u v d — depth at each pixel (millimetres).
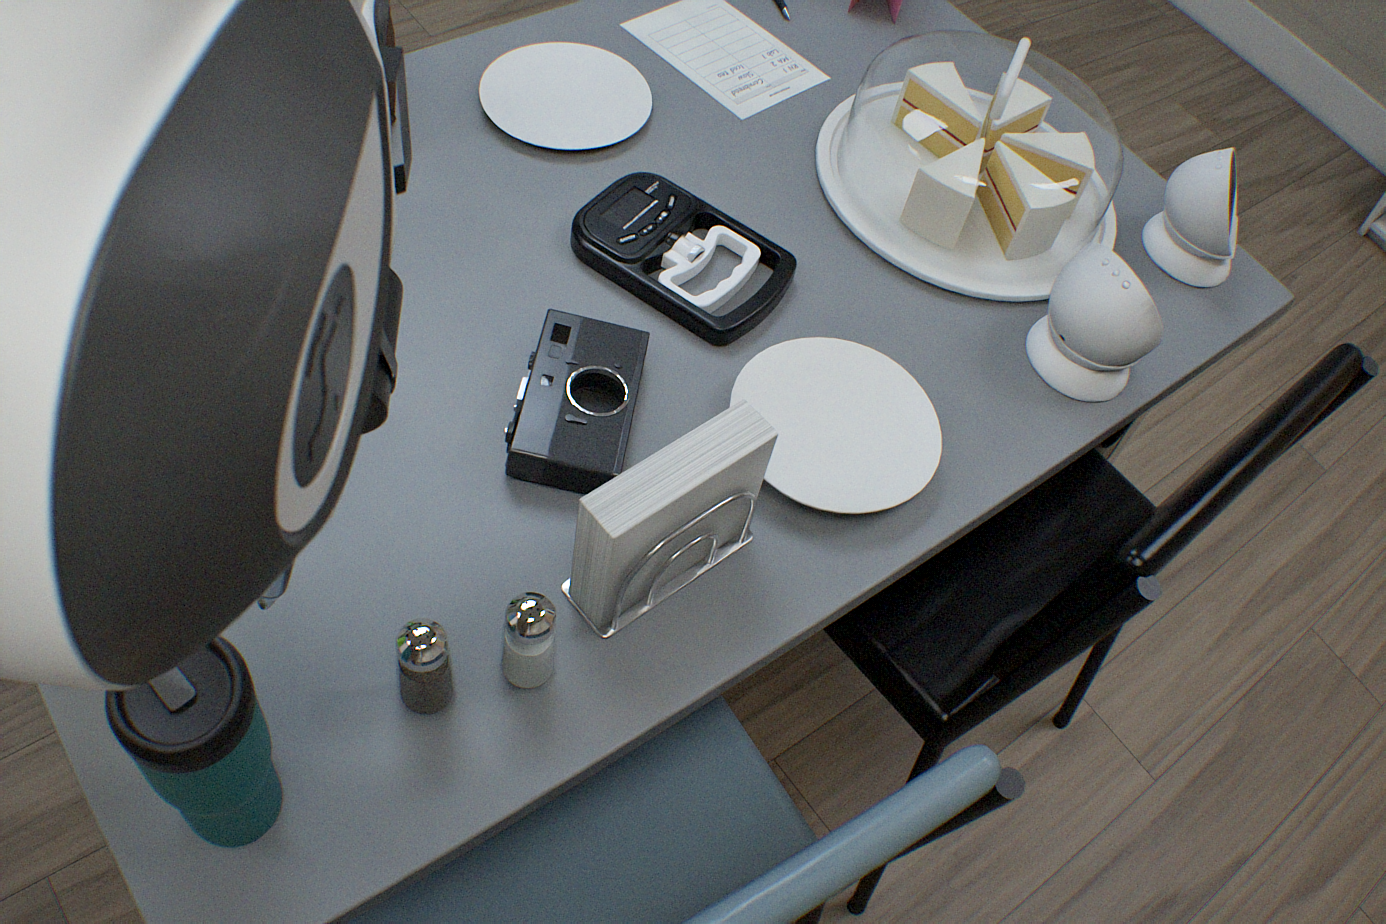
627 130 1180
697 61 1280
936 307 1107
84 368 123
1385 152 2687
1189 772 1671
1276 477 2046
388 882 729
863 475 957
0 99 121
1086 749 1674
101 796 728
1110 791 1638
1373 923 1552
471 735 798
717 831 1051
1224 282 1198
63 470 123
